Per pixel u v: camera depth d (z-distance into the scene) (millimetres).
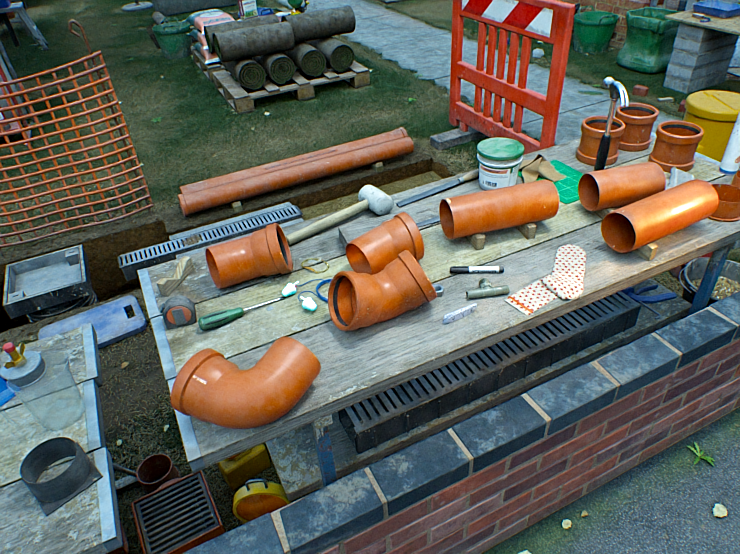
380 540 1275
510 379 1615
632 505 1693
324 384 1133
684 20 4065
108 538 1022
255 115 4435
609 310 1725
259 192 3271
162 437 1972
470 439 1303
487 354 1693
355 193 3541
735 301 1628
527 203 1444
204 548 1133
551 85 2910
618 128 1803
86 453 1181
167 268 1492
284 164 3406
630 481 1756
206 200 3150
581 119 4018
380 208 1607
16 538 1034
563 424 1377
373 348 1207
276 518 1179
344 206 3419
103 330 2429
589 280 1348
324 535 1150
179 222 3195
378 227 1391
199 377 1006
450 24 6334
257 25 4614
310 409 1084
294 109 4485
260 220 3163
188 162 3825
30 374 1329
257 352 1218
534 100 3064
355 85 4799
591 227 1530
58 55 6265
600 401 1403
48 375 1366
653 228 1338
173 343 1257
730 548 1575
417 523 1311
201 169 3713
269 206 3318
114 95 2835
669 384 1550
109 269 3248
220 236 3052
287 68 4558
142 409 2109
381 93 4662
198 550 1130
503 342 1698
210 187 3254
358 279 1176
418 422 1516
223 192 3180
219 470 1878
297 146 3917
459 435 1313
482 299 1315
